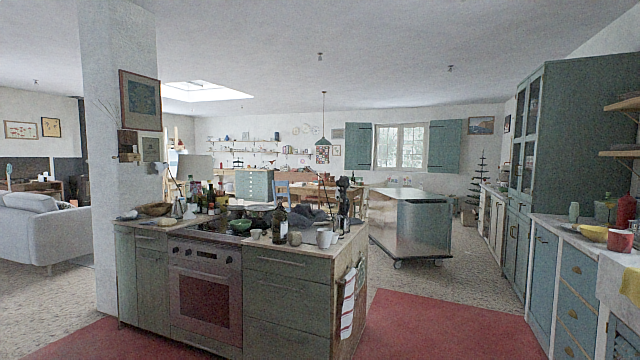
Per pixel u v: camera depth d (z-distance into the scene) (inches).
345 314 58.43
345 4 85.22
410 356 74.36
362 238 77.90
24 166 215.84
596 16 92.04
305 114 306.21
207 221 84.36
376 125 284.78
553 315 71.57
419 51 122.60
